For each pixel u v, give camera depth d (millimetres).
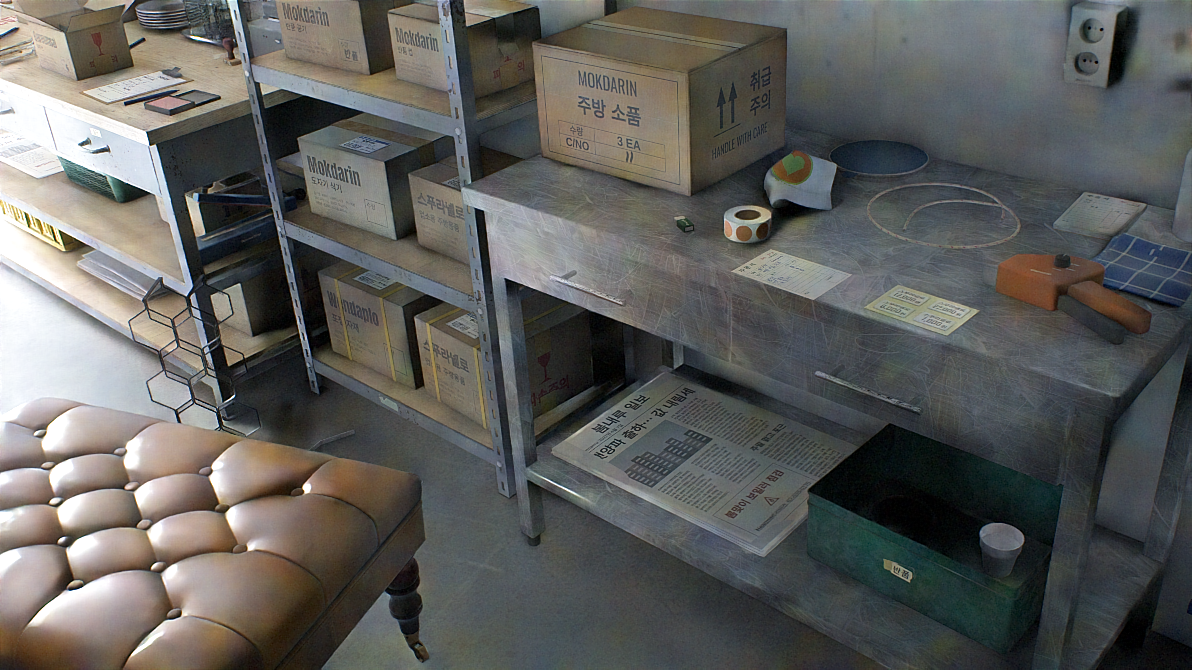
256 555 1837
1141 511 2113
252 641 1702
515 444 2397
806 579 2063
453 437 2742
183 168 2738
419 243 2692
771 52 2071
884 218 1883
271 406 3097
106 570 1828
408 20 2382
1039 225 1826
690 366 2726
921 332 1556
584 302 2033
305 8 2573
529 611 2349
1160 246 1698
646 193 2034
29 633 1723
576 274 2017
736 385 2642
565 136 2154
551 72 2109
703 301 1831
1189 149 1798
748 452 2380
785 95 2149
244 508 1941
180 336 3200
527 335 2658
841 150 2100
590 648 2248
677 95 1934
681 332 1895
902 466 2257
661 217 1939
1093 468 1492
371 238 2746
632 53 2006
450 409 2809
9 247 3819
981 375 1516
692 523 2219
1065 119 1913
